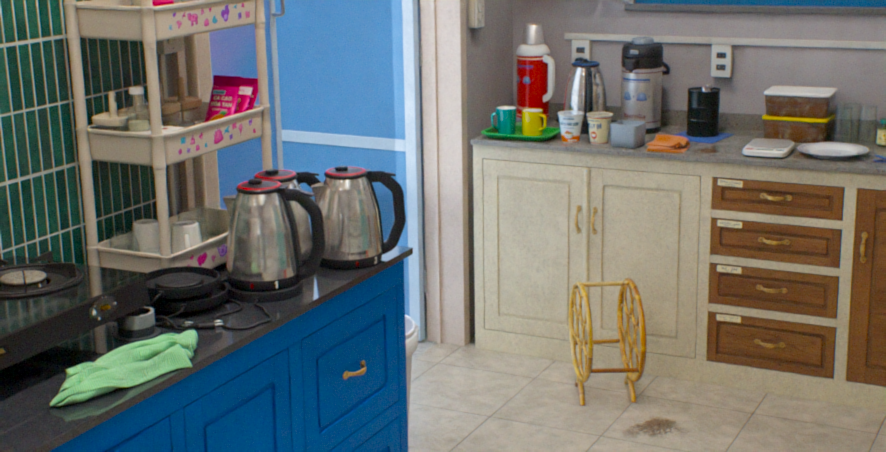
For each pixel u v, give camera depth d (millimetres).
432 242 5353
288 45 5388
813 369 4792
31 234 3183
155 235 3374
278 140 4267
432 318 5437
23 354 2626
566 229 5081
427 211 5330
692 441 4482
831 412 4709
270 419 3092
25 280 2793
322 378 3283
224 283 3180
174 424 2766
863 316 4672
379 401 3558
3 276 2897
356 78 5281
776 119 4968
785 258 4741
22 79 3111
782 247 4737
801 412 4710
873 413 4699
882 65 4976
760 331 4844
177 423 2775
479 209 5220
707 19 5211
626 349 5088
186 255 3263
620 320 4987
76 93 3189
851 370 4734
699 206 4826
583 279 5088
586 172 4978
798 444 4454
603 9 5381
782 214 4708
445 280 5368
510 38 5557
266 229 3133
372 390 3520
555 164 5044
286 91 5444
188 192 3678
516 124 5398
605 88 5242
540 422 4648
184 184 3672
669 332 4997
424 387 4978
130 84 3442
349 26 5240
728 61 5171
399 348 3629
